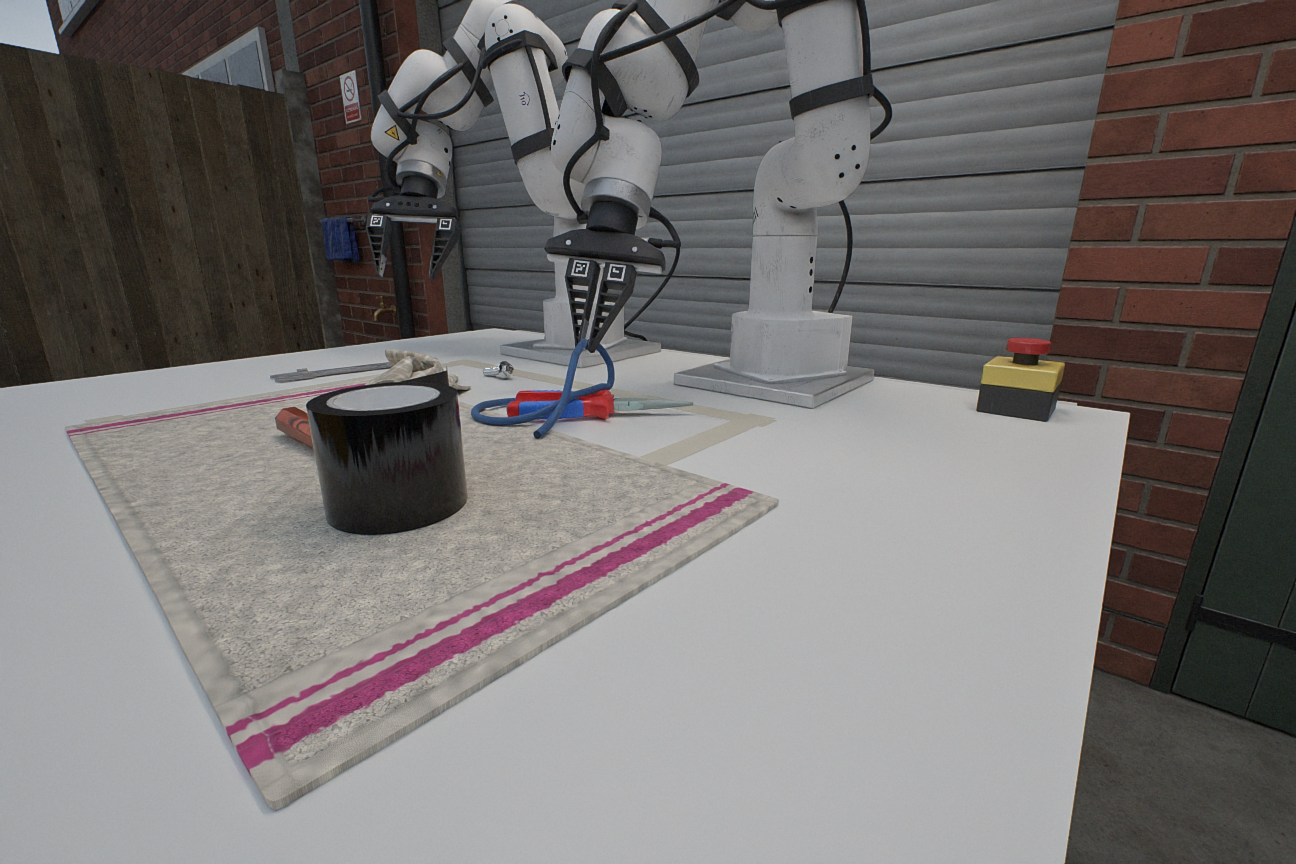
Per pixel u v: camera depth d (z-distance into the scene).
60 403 0.697
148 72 2.520
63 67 2.332
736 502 0.417
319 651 0.263
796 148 0.616
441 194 0.993
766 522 0.395
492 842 0.182
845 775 0.205
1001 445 0.549
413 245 2.671
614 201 0.645
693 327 2.103
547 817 0.190
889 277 1.631
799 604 0.304
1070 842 0.929
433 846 0.181
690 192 1.961
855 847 0.181
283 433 0.571
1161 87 1.036
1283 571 1.081
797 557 0.350
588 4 2.031
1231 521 1.111
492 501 0.418
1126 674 1.274
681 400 0.711
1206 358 1.079
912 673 0.255
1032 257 1.413
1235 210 1.013
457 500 0.398
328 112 2.874
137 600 0.307
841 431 0.591
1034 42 1.315
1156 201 1.076
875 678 0.252
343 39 2.644
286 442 0.545
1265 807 0.987
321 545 0.356
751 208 1.844
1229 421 1.079
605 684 0.248
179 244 2.707
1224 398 1.076
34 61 2.265
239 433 0.571
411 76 0.881
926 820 0.189
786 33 0.571
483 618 0.286
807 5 0.551
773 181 0.685
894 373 1.690
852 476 0.475
